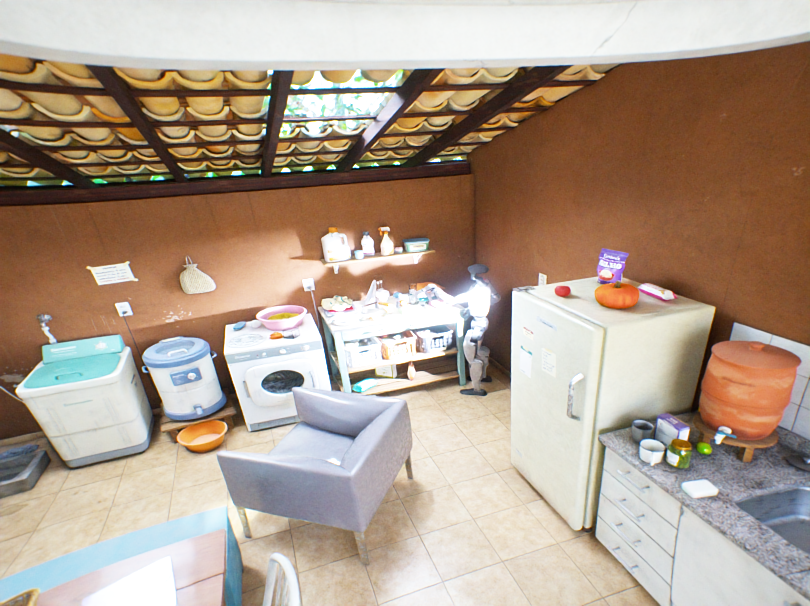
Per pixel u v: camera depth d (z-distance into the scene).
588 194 2.695
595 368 1.991
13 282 3.168
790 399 1.792
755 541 1.589
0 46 0.992
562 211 2.937
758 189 1.855
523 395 2.582
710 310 2.058
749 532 1.617
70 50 0.957
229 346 3.280
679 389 2.225
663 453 1.974
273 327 3.476
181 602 1.586
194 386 3.380
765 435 1.859
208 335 3.718
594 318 2.003
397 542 2.537
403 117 2.622
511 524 2.613
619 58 1.371
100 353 3.345
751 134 1.840
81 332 3.421
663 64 2.106
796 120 1.715
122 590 1.638
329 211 3.602
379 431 2.430
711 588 1.820
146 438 3.403
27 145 2.363
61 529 2.810
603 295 2.078
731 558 1.688
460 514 2.696
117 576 1.697
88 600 1.630
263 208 3.445
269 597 1.745
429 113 2.628
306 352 3.370
